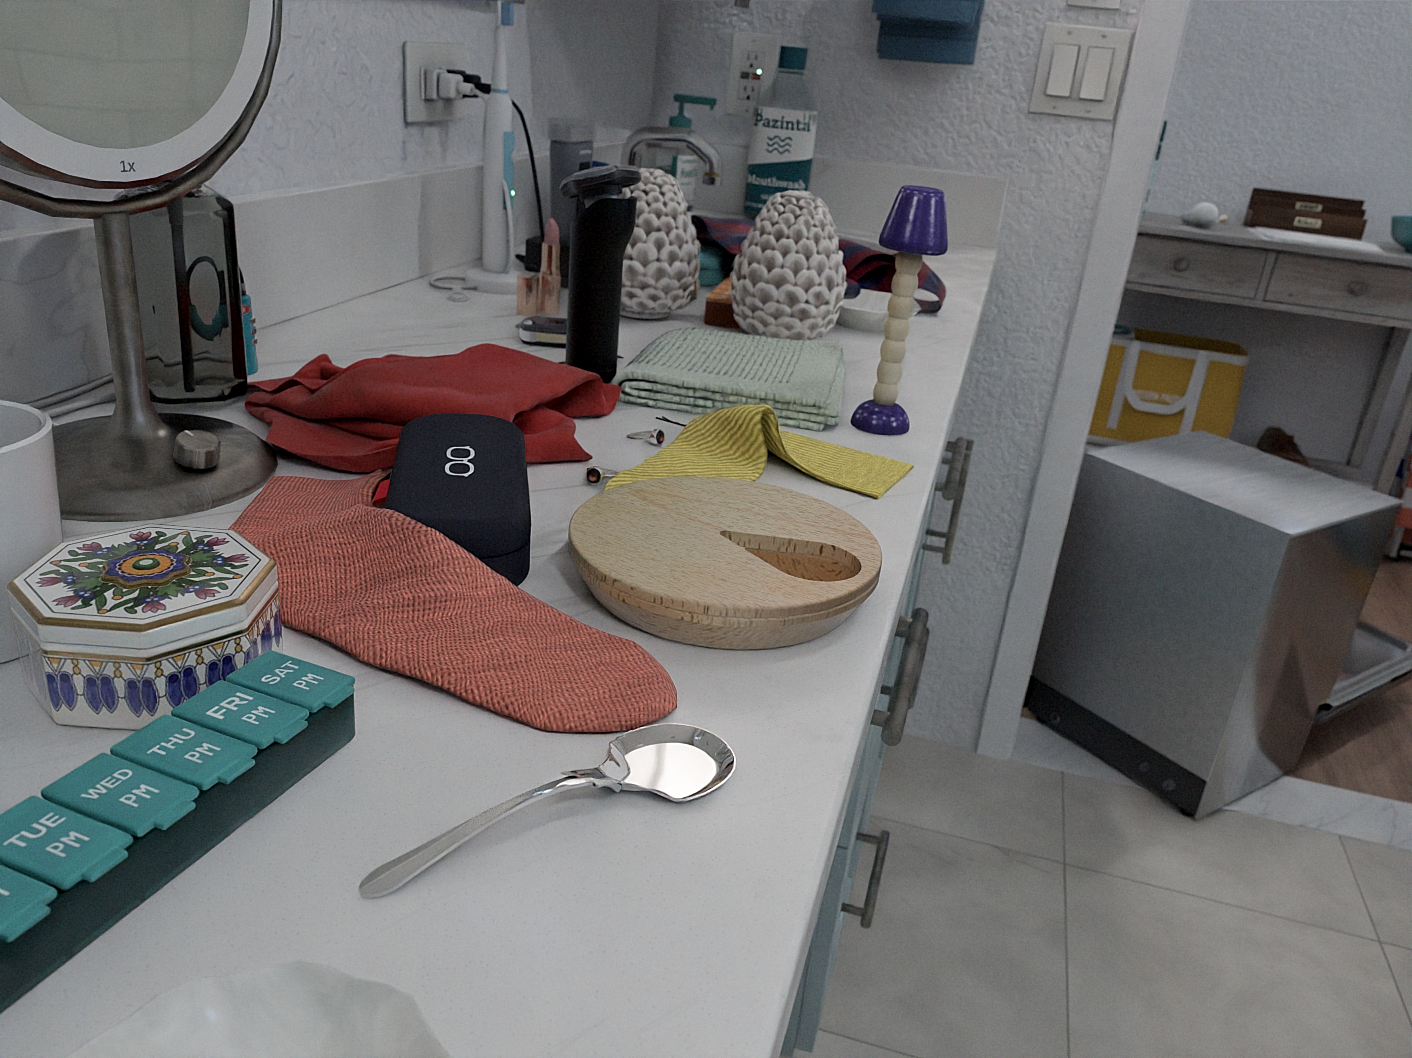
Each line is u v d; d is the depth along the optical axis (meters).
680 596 0.467
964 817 1.804
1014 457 1.774
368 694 0.427
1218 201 2.978
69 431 0.596
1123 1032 1.426
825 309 0.956
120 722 0.390
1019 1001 1.457
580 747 0.409
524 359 0.725
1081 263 1.641
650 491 0.571
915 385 0.910
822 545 0.533
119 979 0.294
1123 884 1.689
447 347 0.884
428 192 1.090
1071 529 1.934
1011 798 1.863
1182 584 1.775
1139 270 2.799
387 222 1.029
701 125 1.717
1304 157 2.886
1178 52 1.509
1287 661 1.792
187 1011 0.263
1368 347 3.008
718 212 1.731
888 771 1.901
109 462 0.562
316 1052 0.267
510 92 1.262
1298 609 1.738
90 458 0.564
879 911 1.587
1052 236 1.638
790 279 0.934
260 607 0.416
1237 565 1.694
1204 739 1.785
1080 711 1.993
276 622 0.435
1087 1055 1.387
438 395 0.656
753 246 0.949
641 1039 0.292
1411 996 1.531
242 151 0.853
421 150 1.102
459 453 0.566
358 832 0.356
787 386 0.791
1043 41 1.544
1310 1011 1.488
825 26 1.617
